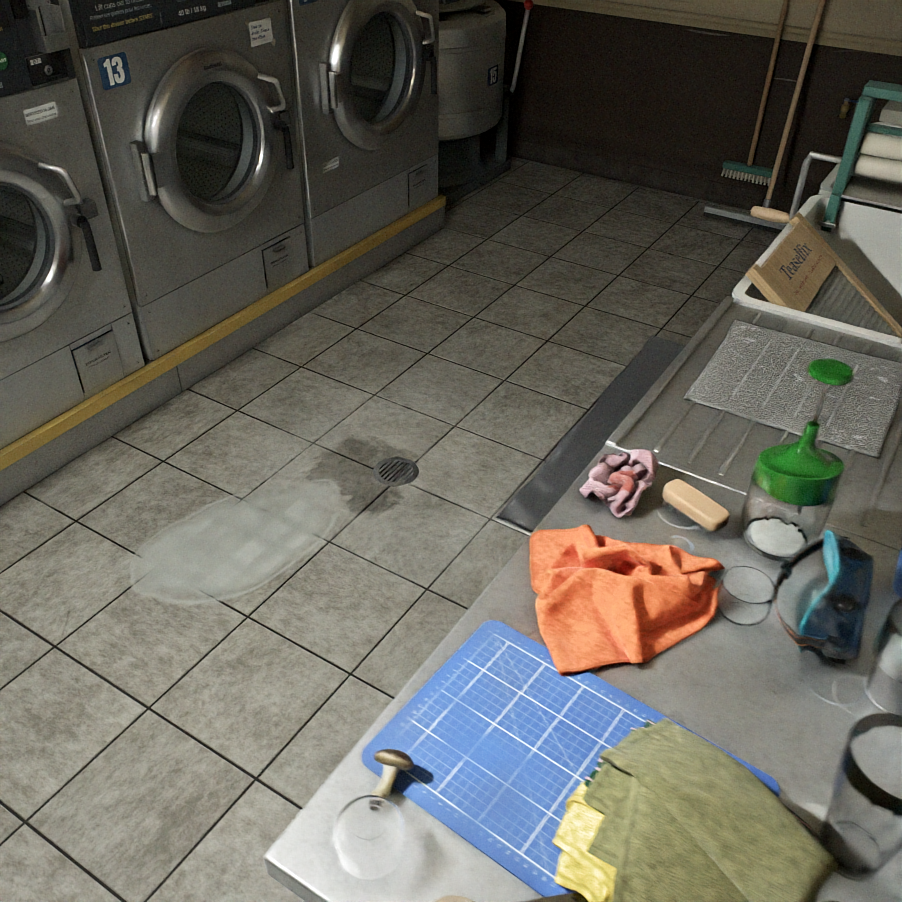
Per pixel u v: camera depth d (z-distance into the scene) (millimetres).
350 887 792
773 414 1387
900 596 1075
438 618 2196
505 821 839
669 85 4178
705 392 1434
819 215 2122
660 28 4067
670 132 4292
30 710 1967
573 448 2741
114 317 2643
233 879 1675
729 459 1296
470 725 923
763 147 4093
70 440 2636
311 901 803
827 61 3768
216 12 2579
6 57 2096
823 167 3997
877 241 2086
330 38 3023
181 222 2703
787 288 1767
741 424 1373
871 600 1075
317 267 3391
